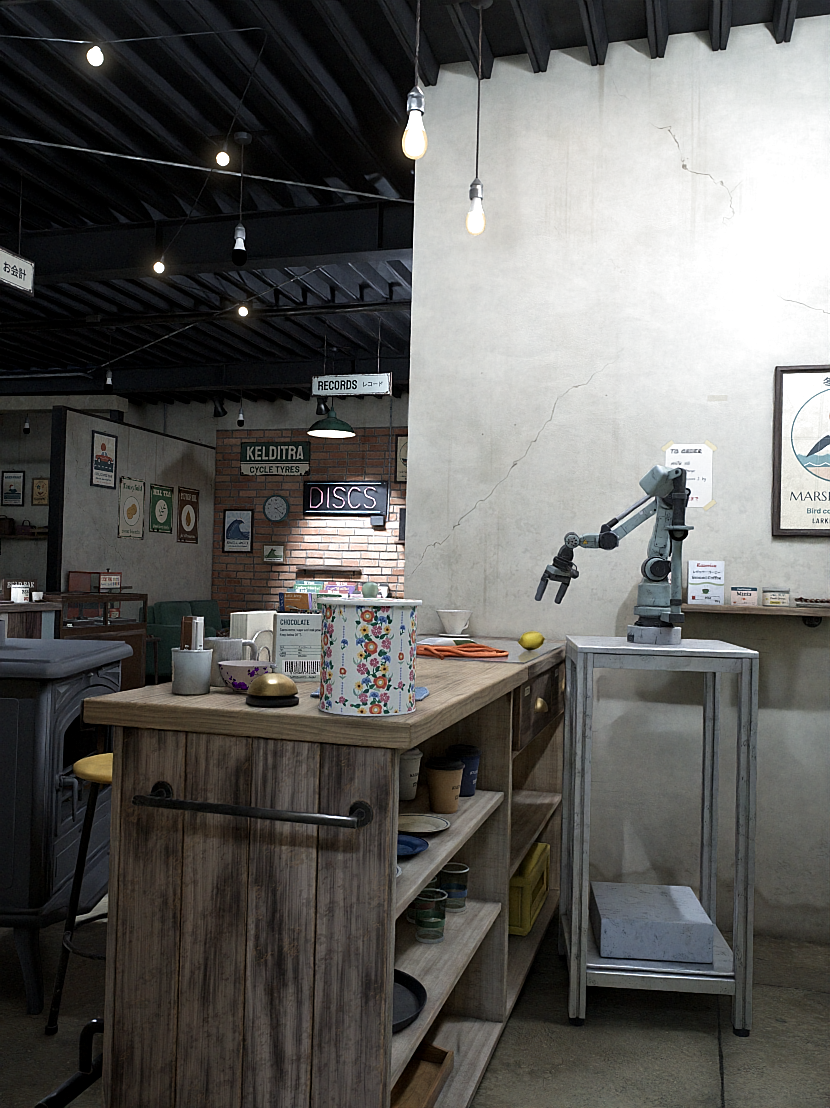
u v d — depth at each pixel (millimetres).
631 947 2513
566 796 2869
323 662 1492
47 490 11001
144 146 4199
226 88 3651
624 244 3307
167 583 9534
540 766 3312
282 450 10187
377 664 1452
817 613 2962
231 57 3360
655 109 3290
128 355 8326
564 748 2873
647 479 2353
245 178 4586
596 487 3312
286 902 1455
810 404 3116
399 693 1469
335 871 1434
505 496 3401
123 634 5974
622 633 3273
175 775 1514
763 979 2774
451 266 3480
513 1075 2204
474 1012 2313
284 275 6081
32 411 9011
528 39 3200
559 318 3364
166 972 1509
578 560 3322
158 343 7704
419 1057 2089
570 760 2877
